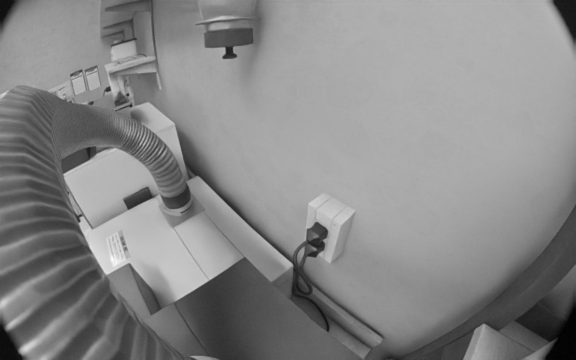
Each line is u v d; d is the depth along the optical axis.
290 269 0.488
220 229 0.571
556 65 0.076
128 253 0.479
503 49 0.123
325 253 0.418
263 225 0.692
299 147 0.424
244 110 0.511
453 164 0.222
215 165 0.793
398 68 0.229
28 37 0.824
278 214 0.591
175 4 0.566
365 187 0.345
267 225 0.670
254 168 0.585
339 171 0.374
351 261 0.443
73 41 1.293
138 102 1.850
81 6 1.150
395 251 0.343
